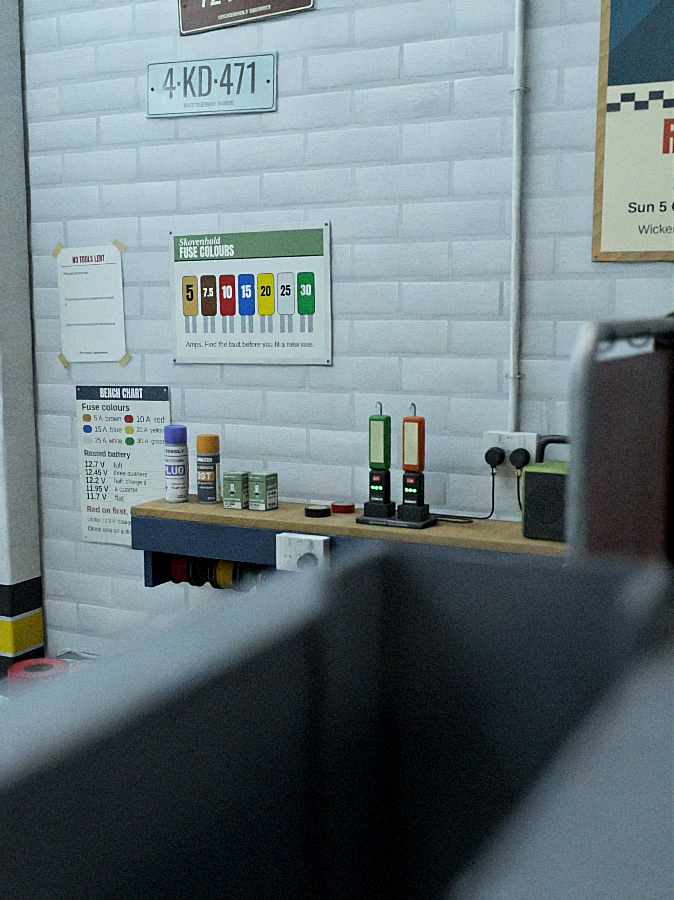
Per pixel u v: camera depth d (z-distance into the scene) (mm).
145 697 361
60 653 3113
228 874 412
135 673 384
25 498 3022
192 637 426
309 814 468
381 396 2573
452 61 2403
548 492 2228
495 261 2413
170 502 2709
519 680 483
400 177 2489
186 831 385
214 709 397
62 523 3053
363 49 2494
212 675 394
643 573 453
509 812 492
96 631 3044
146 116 2767
